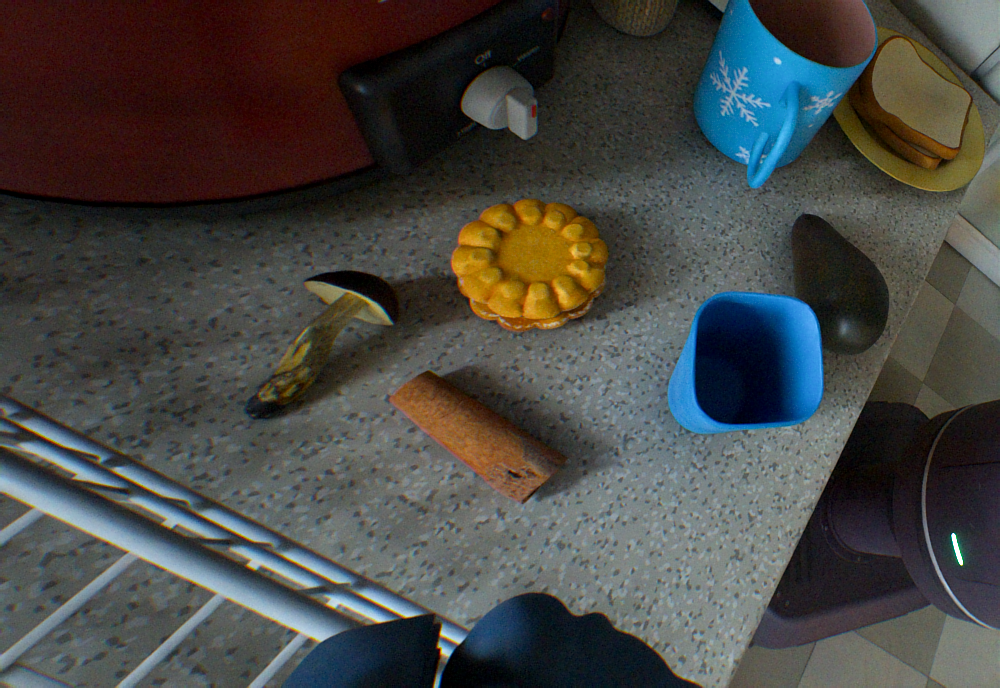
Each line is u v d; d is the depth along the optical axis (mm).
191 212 216
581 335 295
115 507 125
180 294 222
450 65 226
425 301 264
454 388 247
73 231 213
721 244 362
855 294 320
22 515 183
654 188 352
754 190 394
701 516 292
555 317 282
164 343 214
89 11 139
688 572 278
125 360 208
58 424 180
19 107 154
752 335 300
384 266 261
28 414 177
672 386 283
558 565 252
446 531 236
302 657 202
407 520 231
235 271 233
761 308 269
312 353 223
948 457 669
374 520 226
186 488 189
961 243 1769
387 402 243
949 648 1250
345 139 223
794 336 281
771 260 378
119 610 185
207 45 161
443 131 252
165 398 209
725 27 323
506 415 264
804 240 358
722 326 283
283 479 217
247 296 232
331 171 232
